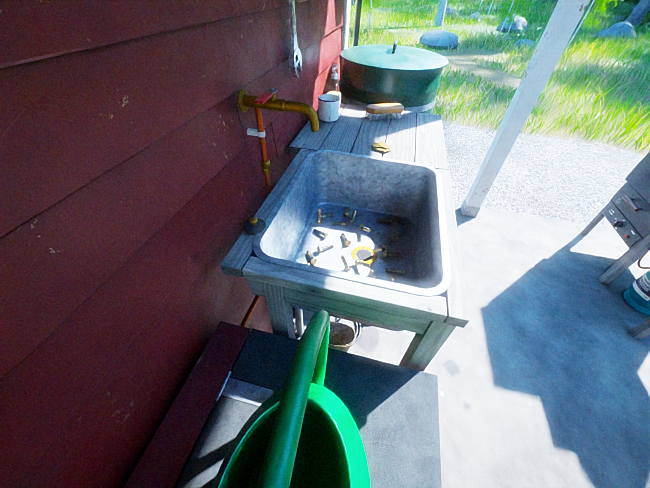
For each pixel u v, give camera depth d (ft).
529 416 3.880
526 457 3.546
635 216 5.406
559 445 3.649
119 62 1.159
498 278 5.648
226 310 2.505
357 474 1.011
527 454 3.568
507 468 3.459
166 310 1.743
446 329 1.743
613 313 5.141
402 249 2.904
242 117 2.166
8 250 0.924
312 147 3.101
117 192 1.264
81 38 0.986
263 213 2.239
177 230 1.701
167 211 1.561
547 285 5.561
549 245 6.405
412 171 2.933
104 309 1.312
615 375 4.327
